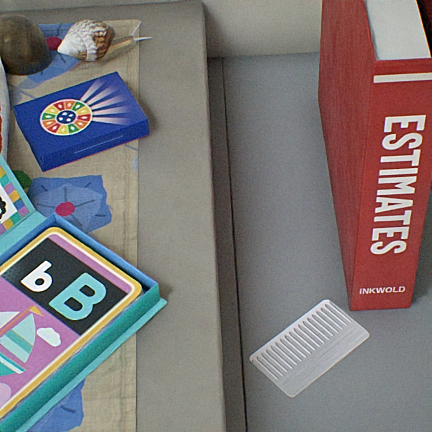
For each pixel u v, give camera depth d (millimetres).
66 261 816
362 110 747
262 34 1087
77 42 960
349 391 839
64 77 982
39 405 747
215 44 1094
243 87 1075
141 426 741
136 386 763
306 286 908
